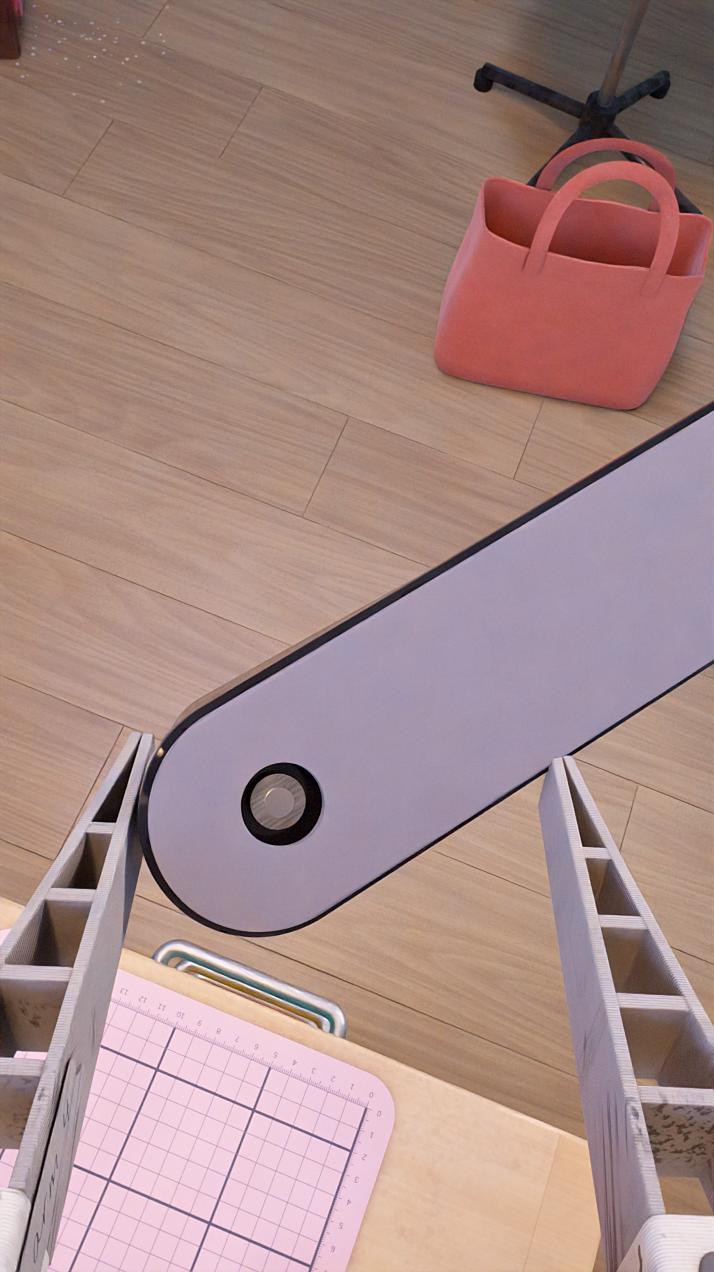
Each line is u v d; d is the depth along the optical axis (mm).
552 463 1515
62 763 1275
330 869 164
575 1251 465
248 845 161
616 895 156
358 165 1693
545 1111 1184
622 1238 122
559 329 1408
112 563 1383
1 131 1641
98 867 161
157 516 1416
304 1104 473
